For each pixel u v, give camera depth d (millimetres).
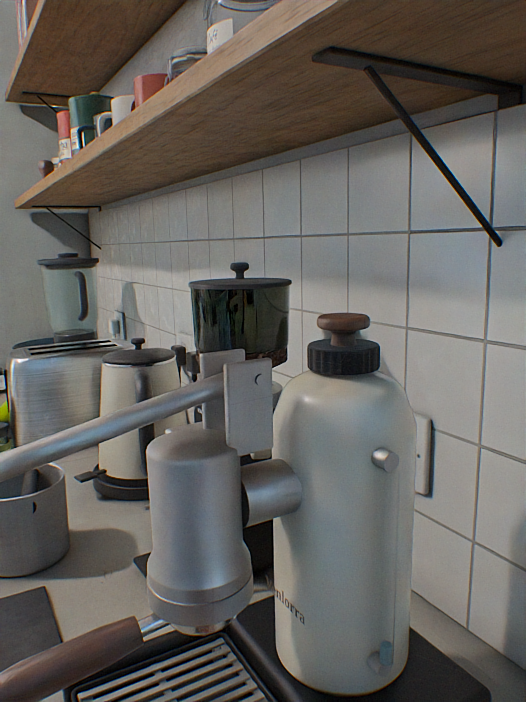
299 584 409
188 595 348
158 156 768
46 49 1189
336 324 395
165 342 1260
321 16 302
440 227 527
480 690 417
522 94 445
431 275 544
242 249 884
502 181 463
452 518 556
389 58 373
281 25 333
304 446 385
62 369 1054
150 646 475
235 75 405
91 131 1117
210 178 976
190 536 345
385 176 584
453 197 510
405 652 434
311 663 415
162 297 1244
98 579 657
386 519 389
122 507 840
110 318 1679
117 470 867
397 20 308
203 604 349
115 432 331
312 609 405
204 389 357
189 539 346
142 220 1307
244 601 367
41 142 1685
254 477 382
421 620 572
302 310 753
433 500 576
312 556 397
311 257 720
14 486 744
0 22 1579
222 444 356
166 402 346
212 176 968
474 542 534
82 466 1001
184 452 344
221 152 748
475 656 518
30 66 1297
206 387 358
